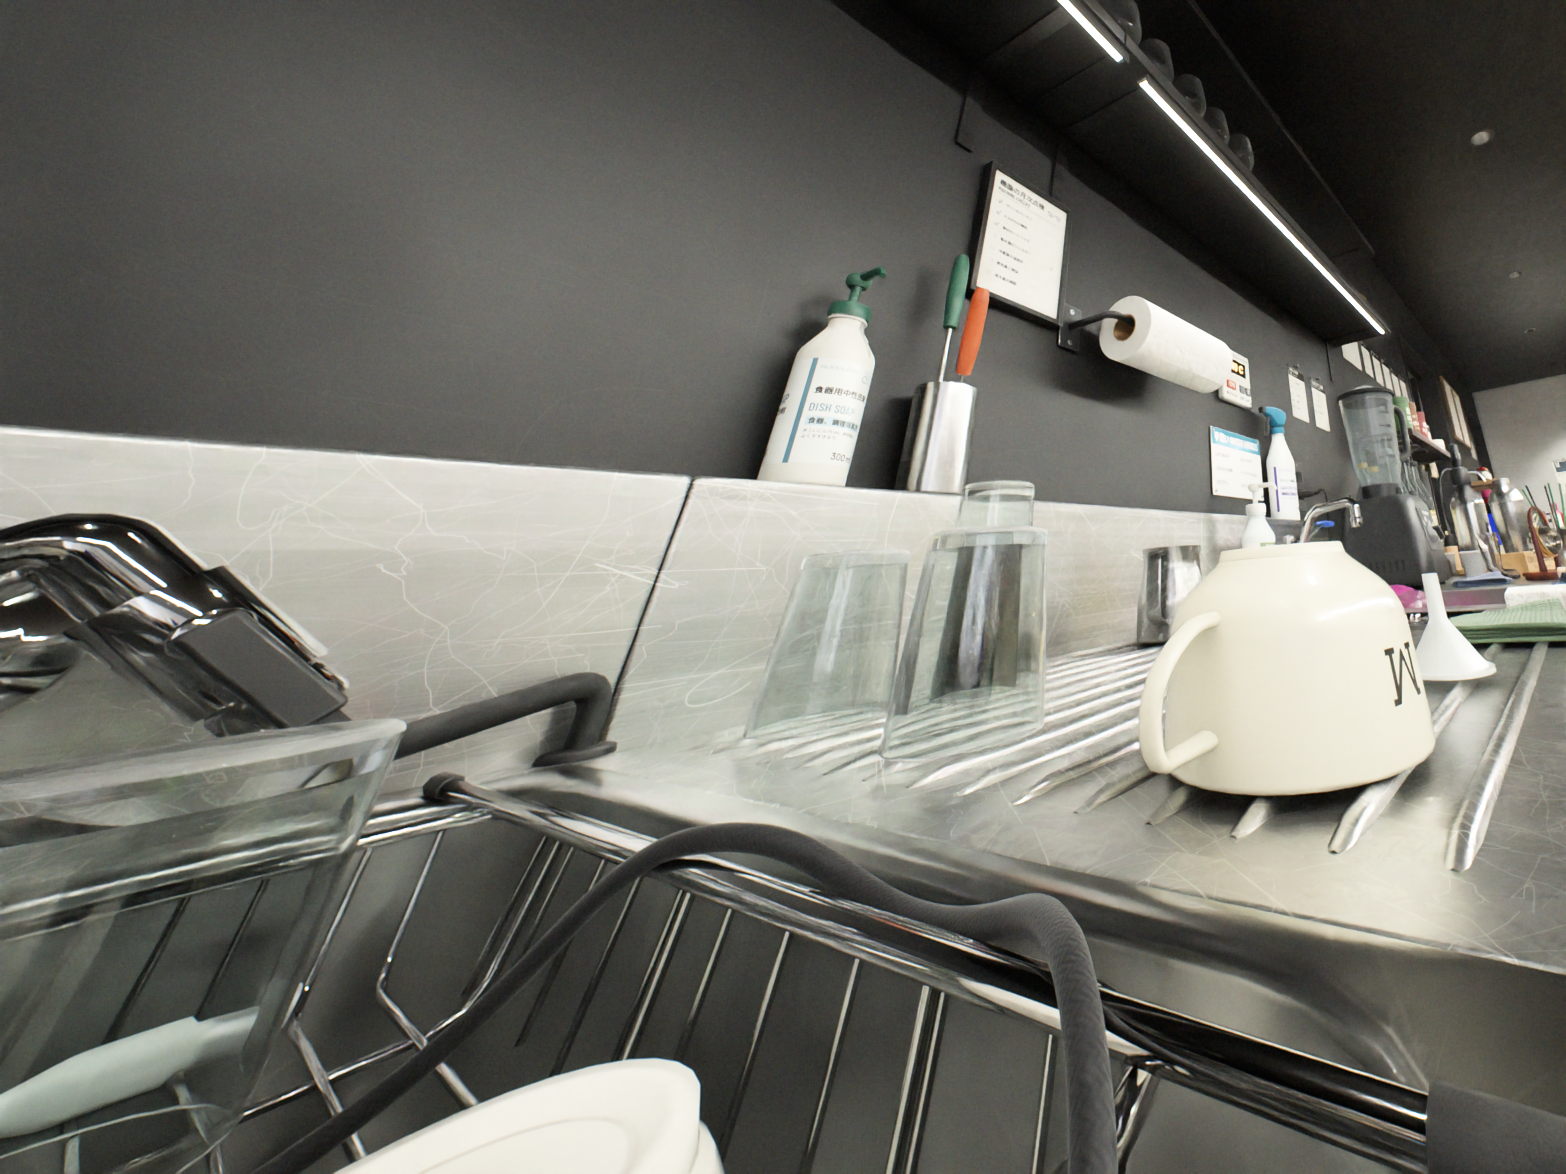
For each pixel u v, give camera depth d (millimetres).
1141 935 110
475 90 379
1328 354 1852
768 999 126
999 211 745
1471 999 85
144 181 276
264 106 309
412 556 274
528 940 181
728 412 449
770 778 238
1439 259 3056
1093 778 205
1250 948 102
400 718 259
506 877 232
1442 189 2469
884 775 228
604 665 316
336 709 203
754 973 153
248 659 192
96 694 209
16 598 182
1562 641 406
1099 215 961
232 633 191
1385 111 2011
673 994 165
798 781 231
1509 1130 58
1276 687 176
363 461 269
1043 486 699
